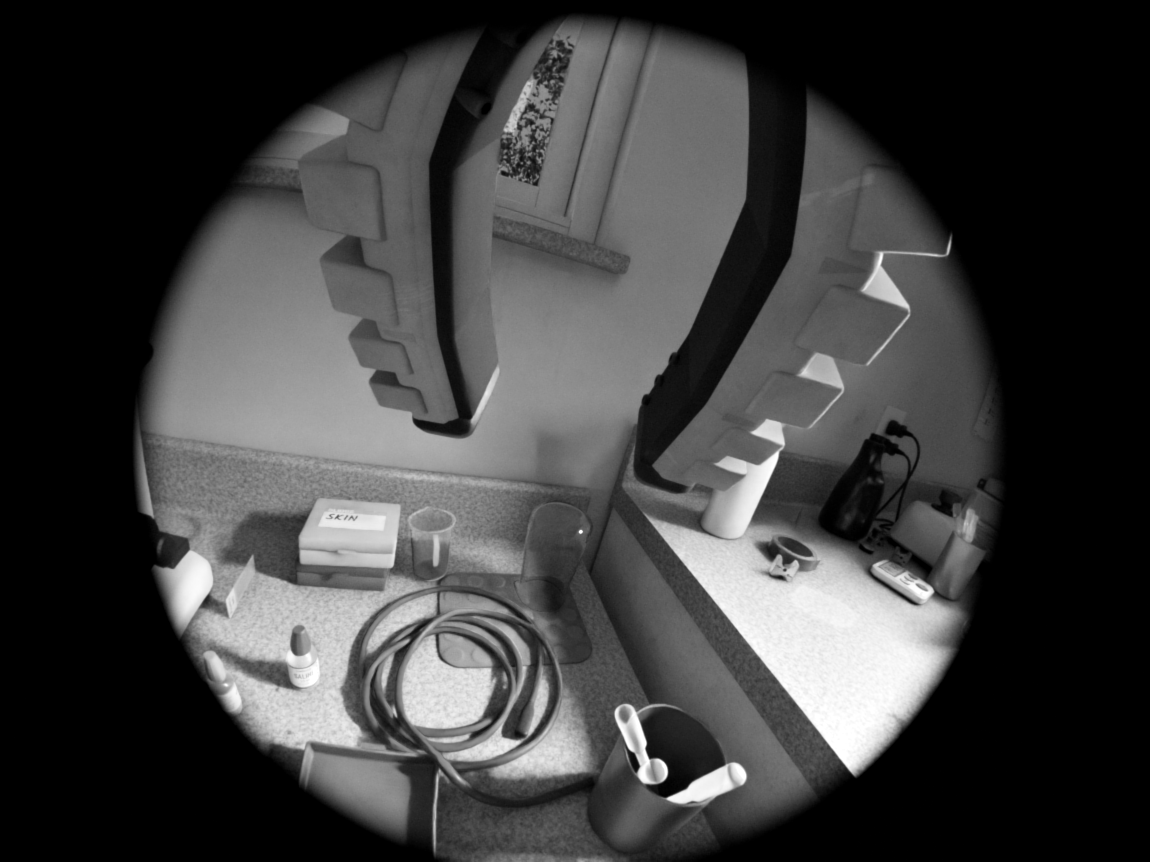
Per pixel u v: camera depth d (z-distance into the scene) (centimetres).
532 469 57.3
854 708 26.9
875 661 33.0
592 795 26.3
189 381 40.2
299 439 46.8
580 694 36.9
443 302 5.5
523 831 23.8
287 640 33.1
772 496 70.5
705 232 50.5
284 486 46.3
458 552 53.4
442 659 36.7
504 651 39.5
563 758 30.3
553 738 31.8
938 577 50.2
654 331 54.1
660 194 47.0
